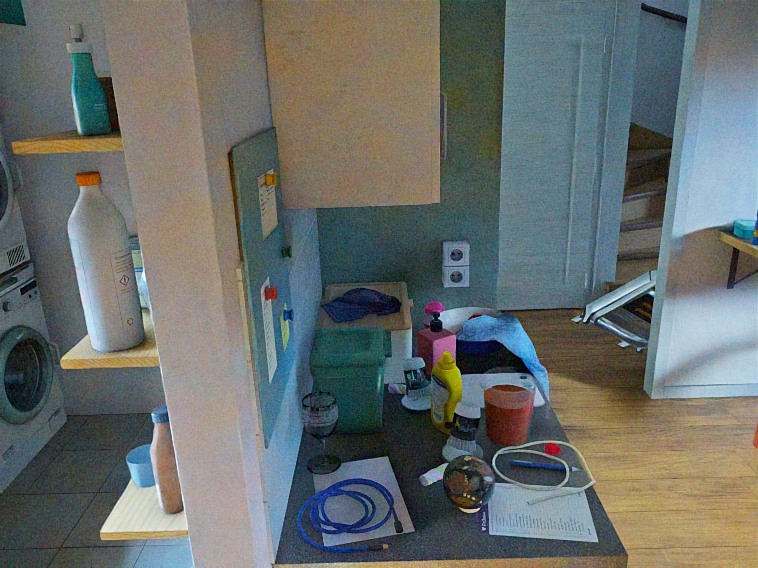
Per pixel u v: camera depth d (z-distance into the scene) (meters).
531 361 1.654
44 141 0.828
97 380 3.238
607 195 4.220
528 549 1.061
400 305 1.696
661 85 5.133
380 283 1.931
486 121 1.797
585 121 4.046
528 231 4.294
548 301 4.463
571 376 3.519
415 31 1.144
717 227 2.951
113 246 0.905
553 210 4.244
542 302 4.466
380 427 1.421
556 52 3.909
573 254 4.345
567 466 1.254
